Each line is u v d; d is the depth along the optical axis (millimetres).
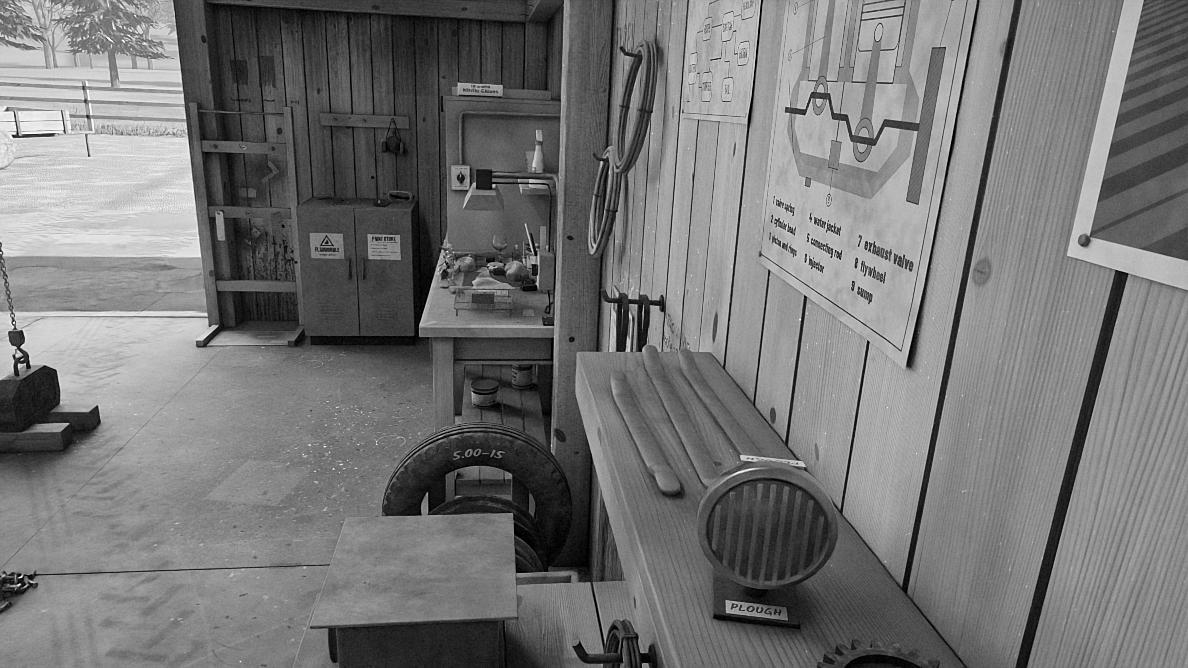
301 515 3192
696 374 1173
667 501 823
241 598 2674
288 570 2836
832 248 839
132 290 6230
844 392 819
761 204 1070
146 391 4327
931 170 652
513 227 3988
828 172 847
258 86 5180
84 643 2432
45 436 3586
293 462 3622
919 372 673
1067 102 502
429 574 1136
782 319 991
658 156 1732
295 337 5187
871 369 758
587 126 2452
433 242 5647
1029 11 537
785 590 676
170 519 3119
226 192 5266
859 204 778
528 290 3388
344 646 1064
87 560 2837
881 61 734
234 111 4992
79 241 7830
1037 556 527
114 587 2698
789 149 961
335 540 3033
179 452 3663
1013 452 552
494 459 2482
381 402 4336
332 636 1116
